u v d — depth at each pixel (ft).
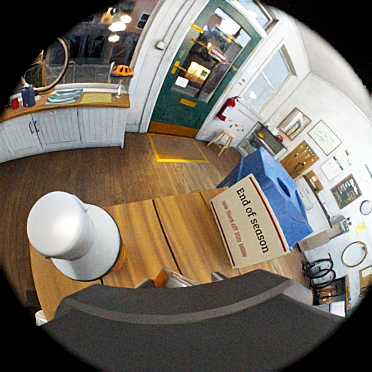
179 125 5.726
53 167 2.314
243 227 0.880
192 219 0.979
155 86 3.432
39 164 2.025
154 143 5.032
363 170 2.486
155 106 4.268
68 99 1.705
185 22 1.410
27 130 1.230
